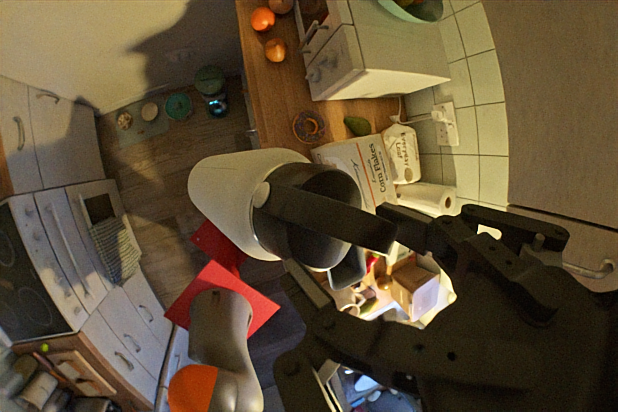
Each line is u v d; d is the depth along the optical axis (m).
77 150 0.645
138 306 0.922
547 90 0.143
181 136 1.188
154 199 1.191
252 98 0.539
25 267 0.284
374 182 0.418
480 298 0.053
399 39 0.385
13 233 0.253
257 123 0.561
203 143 1.259
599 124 0.096
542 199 0.190
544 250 0.062
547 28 0.106
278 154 0.138
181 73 0.955
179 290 1.365
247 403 0.322
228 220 0.127
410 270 0.861
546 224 0.065
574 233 0.150
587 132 0.113
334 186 0.113
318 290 0.077
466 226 0.083
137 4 0.338
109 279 0.730
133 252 0.953
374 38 0.363
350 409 1.117
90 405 0.361
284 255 0.108
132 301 0.883
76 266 0.491
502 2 0.135
